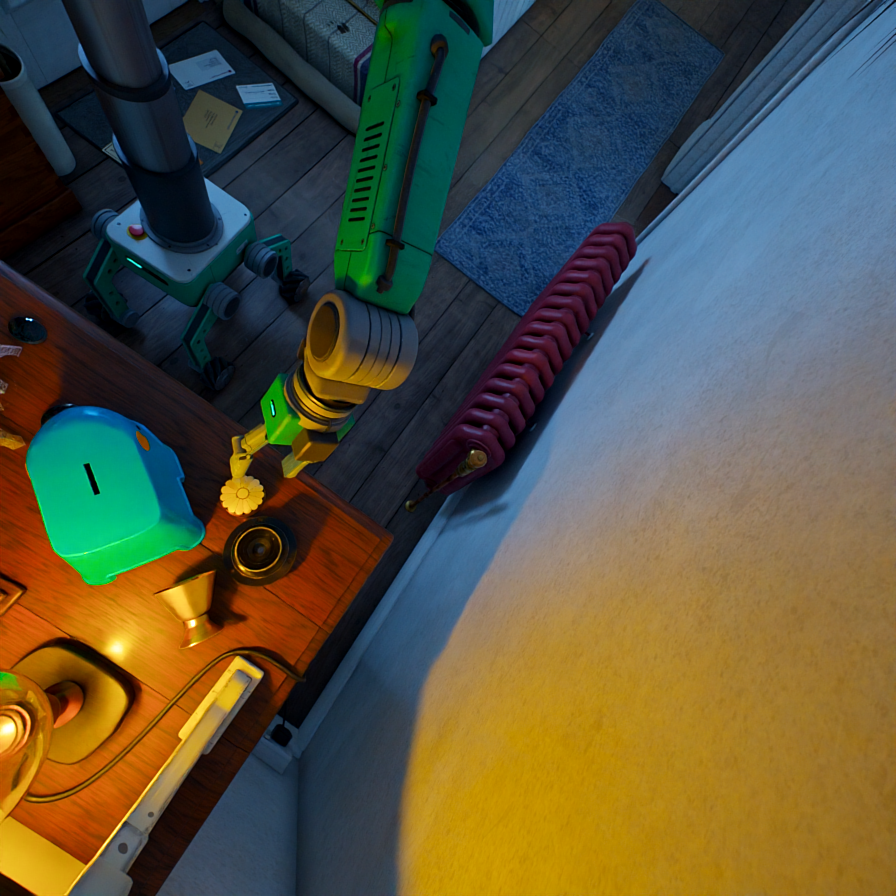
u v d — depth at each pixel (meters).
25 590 0.528
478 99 2.317
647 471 0.600
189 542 0.564
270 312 1.764
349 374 0.380
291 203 1.914
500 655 0.628
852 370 0.423
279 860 0.803
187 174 1.135
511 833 0.420
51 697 0.449
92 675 0.505
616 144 2.452
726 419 0.529
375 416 1.750
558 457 0.949
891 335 0.414
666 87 2.651
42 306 0.616
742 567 0.379
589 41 2.610
